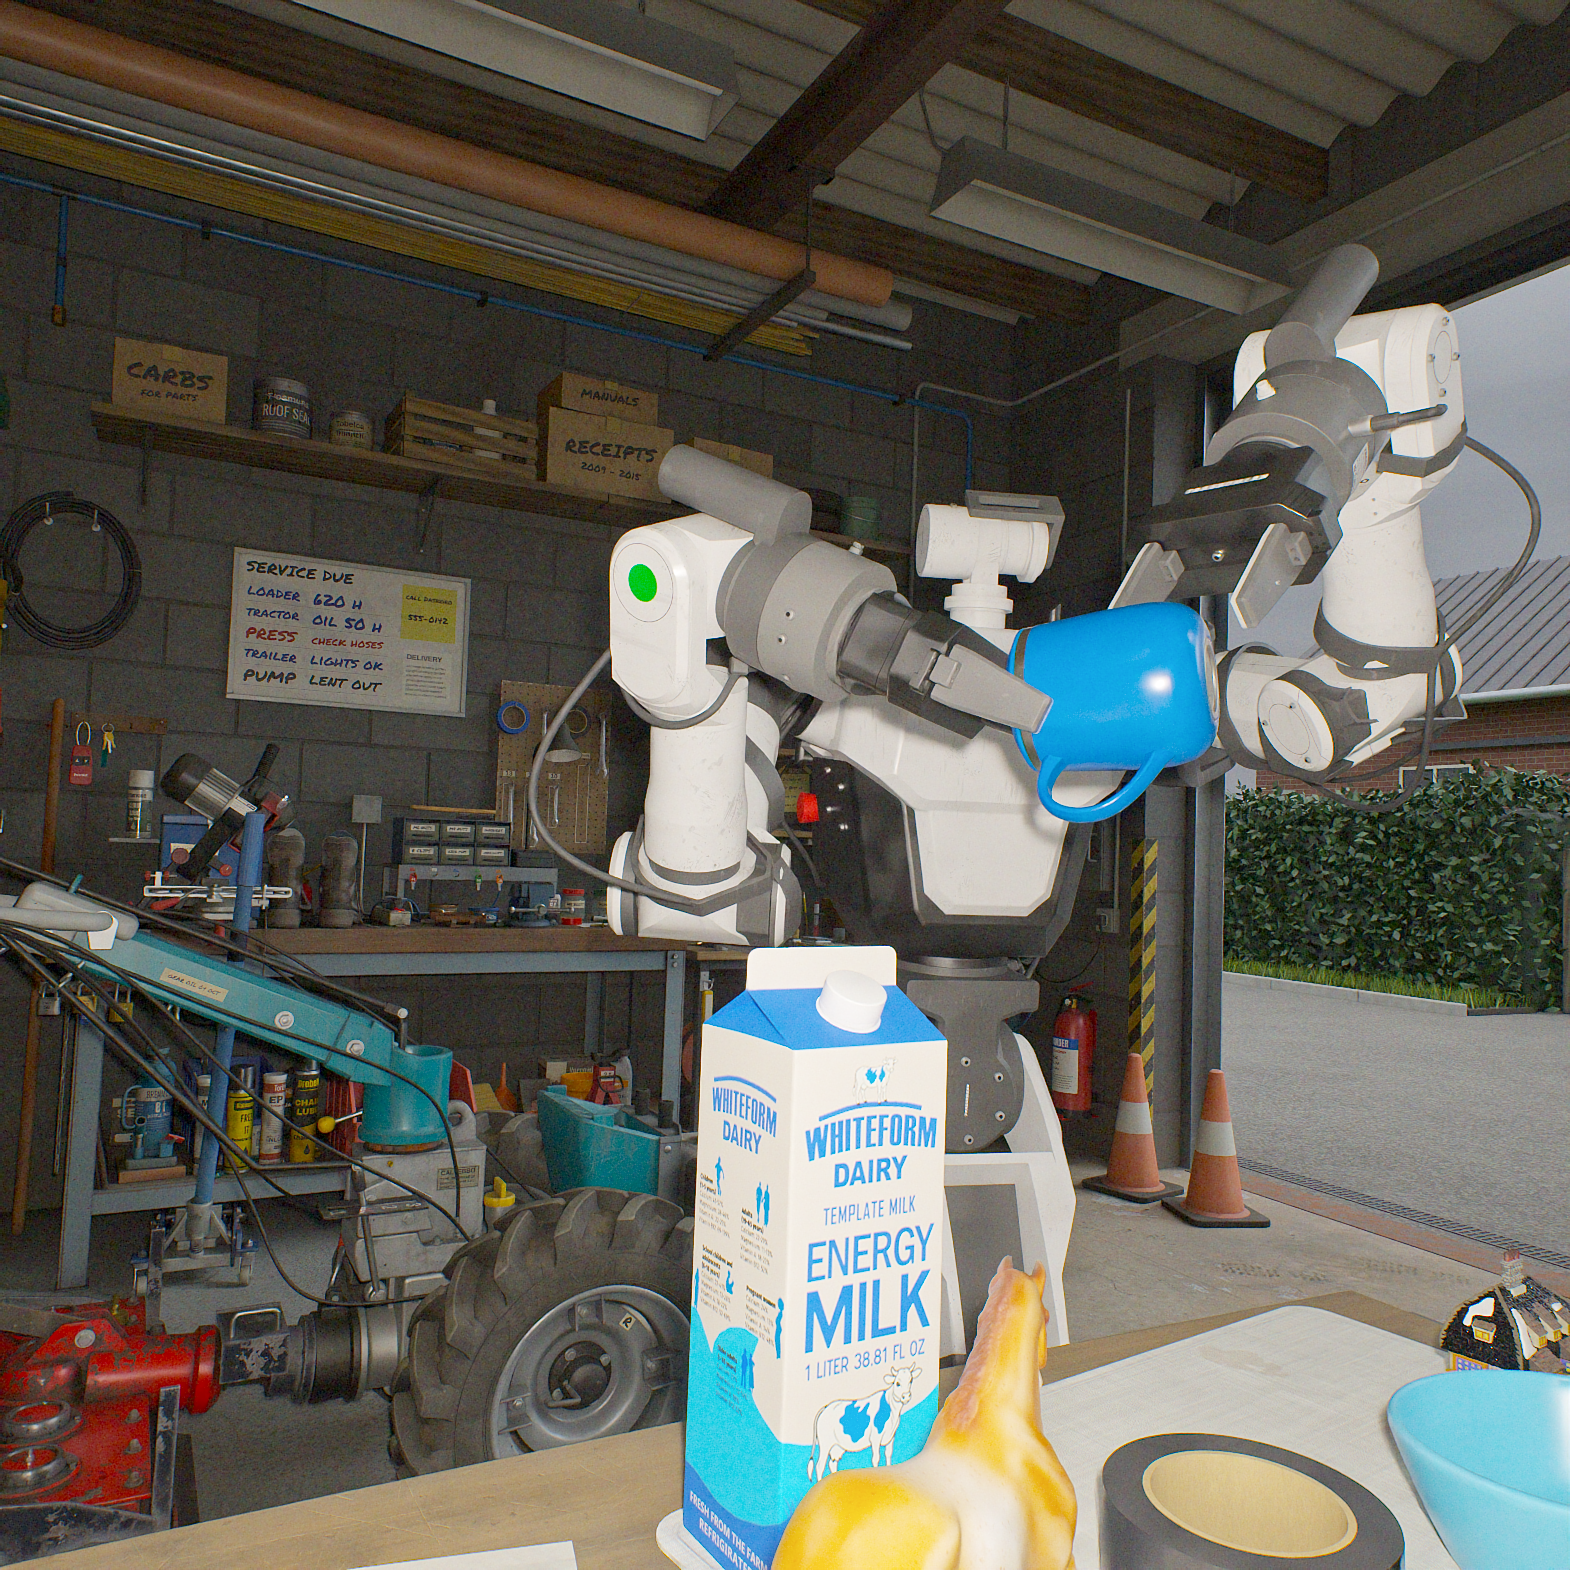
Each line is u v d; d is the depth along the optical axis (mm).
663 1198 2142
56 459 3683
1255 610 664
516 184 3180
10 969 3596
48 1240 3351
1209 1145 3915
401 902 3505
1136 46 3572
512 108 3862
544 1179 2416
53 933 1806
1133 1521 496
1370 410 745
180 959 1888
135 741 3757
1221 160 3793
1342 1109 5791
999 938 1121
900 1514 351
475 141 3828
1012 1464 398
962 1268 1079
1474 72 3568
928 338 5168
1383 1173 4603
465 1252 1855
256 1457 2227
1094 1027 4696
